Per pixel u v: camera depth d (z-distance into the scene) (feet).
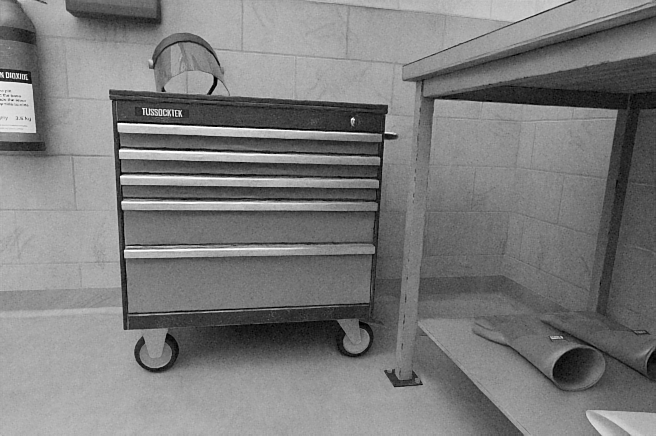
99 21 4.986
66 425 3.467
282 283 4.206
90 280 5.508
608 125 4.852
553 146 5.682
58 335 4.947
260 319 4.217
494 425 3.673
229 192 3.939
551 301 5.723
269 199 4.049
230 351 4.739
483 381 3.160
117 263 5.535
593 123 5.053
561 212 5.546
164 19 5.117
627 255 4.622
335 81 5.657
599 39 1.956
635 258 4.530
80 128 5.156
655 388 3.157
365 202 4.166
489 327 3.899
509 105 6.221
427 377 4.374
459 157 6.216
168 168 3.793
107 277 5.543
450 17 5.805
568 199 5.430
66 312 5.506
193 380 4.161
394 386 4.172
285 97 5.567
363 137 3.994
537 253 5.984
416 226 3.989
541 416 2.780
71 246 5.385
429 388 4.182
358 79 5.713
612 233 4.451
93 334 5.004
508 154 6.365
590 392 3.073
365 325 4.651
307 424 3.592
